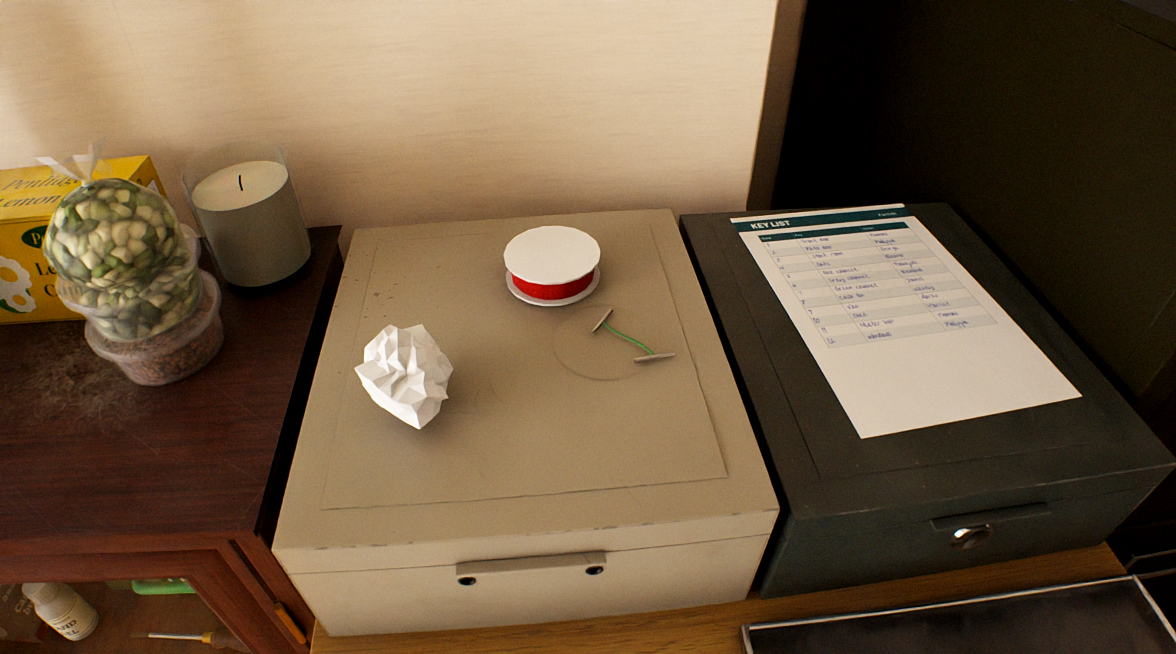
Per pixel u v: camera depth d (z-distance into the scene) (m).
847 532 0.317
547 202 0.540
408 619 0.335
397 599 0.320
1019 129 0.438
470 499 0.302
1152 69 0.328
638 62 0.470
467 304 0.406
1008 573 0.363
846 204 0.716
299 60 0.443
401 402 0.309
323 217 0.527
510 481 0.309
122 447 0.346
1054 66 0.399
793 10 0.787
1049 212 0.417
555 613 0.344
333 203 0.520
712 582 0.338
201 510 0.317
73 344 0.411
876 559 0.342
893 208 0.503
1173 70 0.316
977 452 0.327
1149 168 0.337
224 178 0.438
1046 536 0.353
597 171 0.526
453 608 0.331
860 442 0.334
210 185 0.431
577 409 0.342
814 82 0.766
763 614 0.352
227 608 0.381
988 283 0.432
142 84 0.439
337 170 0.502
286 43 0.434
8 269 0.397
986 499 0.314
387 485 0.307
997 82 0.455
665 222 0.472
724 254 0.459
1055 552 0.370
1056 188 0.409
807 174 0.813
